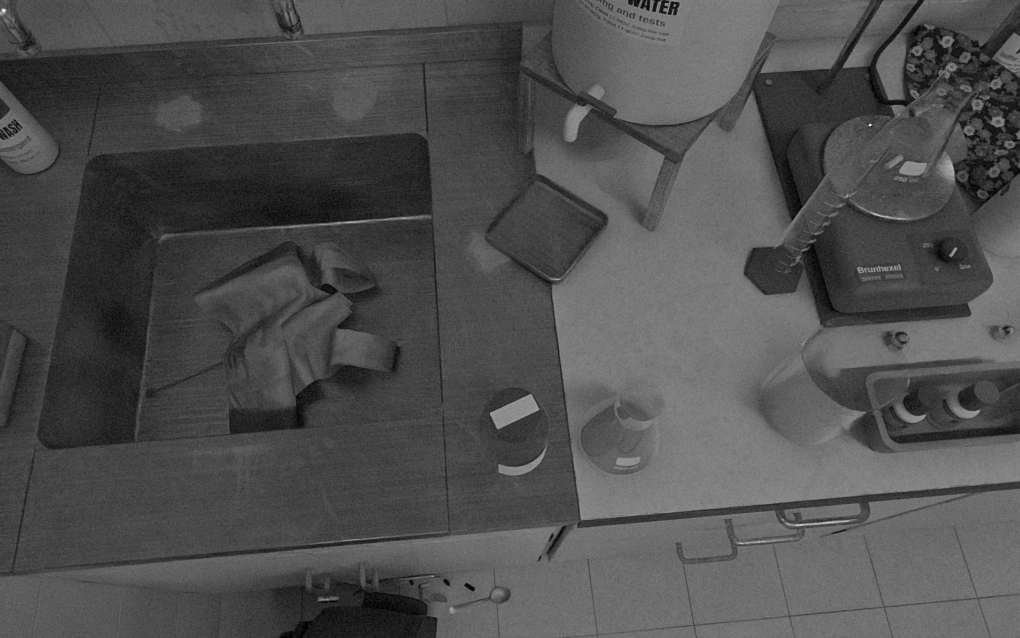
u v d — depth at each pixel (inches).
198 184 36.33
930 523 52.99
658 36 23.15
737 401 28.82
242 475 27.50
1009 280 31.12
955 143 33.94
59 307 30.34
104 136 33.93
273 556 35.81
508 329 30.03
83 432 31.28
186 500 27.11
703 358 29.55
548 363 29.42
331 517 26.89
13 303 30.38
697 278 31.05
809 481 27.54
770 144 33.80
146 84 35.22
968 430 28.23
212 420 36.02
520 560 51.40
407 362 37.33
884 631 57.41
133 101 34.79
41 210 32.25
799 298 30.70
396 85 35.28
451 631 57.21
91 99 34.82
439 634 57.11
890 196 29.17
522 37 34.85
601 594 58.39
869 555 59.77
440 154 33.62
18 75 34.21
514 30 34.36
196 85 35.21
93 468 27.58
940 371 27.71
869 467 27.77
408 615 47.86
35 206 32.34
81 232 32.37
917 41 35.99
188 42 33.74
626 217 32.28
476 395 28.85
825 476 27.62
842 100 34.68
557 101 34.94
